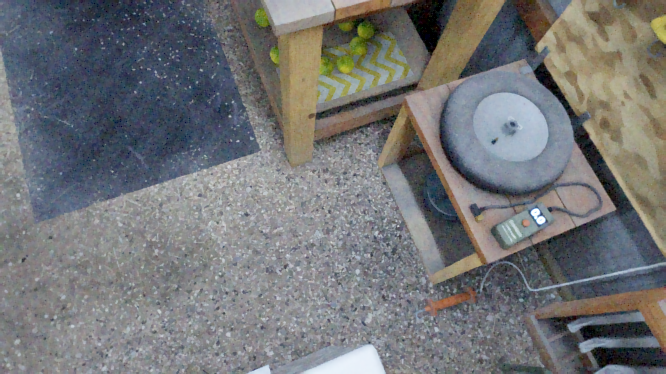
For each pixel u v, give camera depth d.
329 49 1.696
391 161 1.750
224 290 1.599
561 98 1.412
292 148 1.602
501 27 1.564
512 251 1.198
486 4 1.212
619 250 1.391
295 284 1.629
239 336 1.552
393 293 1.651
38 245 1.591
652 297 1.098
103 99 1.800
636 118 1.114
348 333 1.589
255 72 1.911
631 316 1.263
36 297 1.532
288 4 0.935
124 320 1.533
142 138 1.760
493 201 1.242
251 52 1.759
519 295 1.693
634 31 1.043
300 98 1.293
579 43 1.202
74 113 1.769
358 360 0.768
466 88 1.254
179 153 1.753
